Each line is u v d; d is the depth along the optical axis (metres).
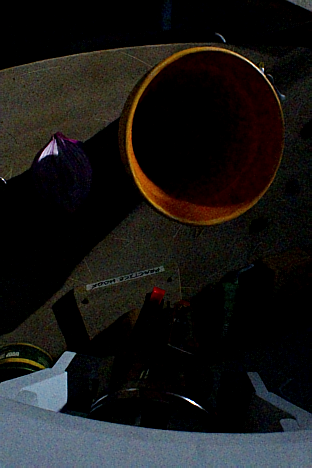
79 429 0.054
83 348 0.419
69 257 0.353
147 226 0.364
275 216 0.413
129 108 0.182
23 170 0.297
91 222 0.342
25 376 0.083
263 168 0.242
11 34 0.276
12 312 0.362
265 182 0.236
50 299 0.370
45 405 0.083
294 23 0.323
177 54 0.174
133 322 0.366
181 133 0.315
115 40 0.327
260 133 0.242
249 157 0.256
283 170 0.384
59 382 0.088
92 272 0.370
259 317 0.467
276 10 0.287
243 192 0.251
